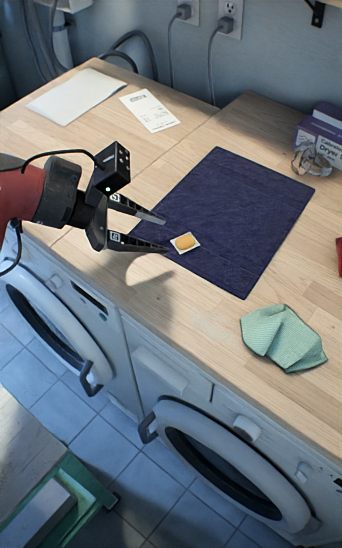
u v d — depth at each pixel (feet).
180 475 4.600
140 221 2.795
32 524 3.391
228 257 2.615
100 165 2.022
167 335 2.335
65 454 2.493
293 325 2.242
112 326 2.958
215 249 2.652
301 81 3.329
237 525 4.269
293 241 2.696
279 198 2.899
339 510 2.492
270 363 2.224
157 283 2.530
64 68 4.536
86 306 3.066
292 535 3.773
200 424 2.848
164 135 3.334
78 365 4.340
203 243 2.681
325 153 3.082
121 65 4.586
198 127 3.400
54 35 4.594
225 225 2.764
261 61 3.448
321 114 3.104
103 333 3.284
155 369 2.697
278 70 3.401
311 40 3.036
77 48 4.867
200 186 2.974
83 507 3.771
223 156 3.157
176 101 3.611
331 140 2.979
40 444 2.498
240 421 2.398
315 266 2.581
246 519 4.303
